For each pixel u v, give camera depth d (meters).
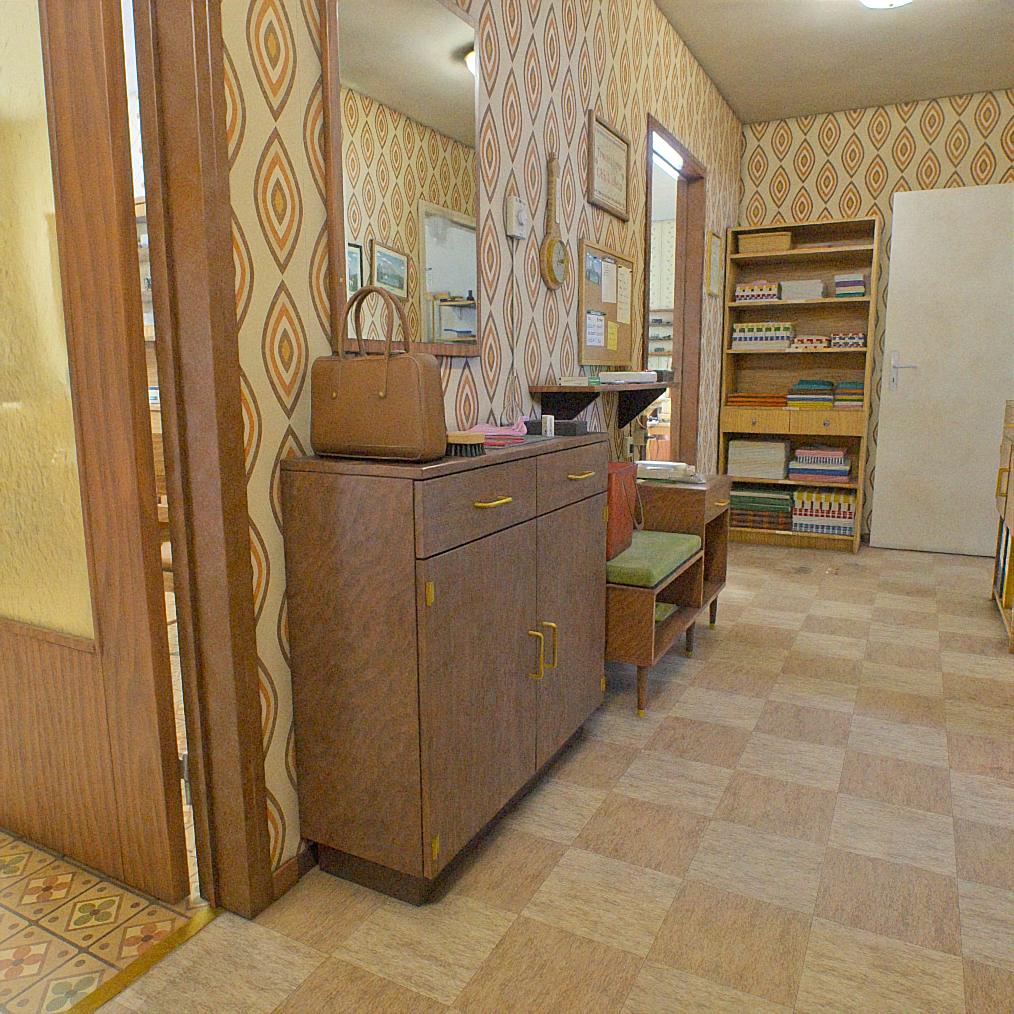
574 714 2.023
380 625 1.400
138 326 1.335
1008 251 4.066
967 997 1.266
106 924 1.450
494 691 1.608
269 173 1.380
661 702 2.441
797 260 4.598
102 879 1.582
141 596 1.396
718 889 1.549
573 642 1.979
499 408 2.209
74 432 1.409
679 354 4.142
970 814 1.801
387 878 1.528
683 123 3.598
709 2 3.123
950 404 4.292
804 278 4.656
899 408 4.405
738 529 4.713
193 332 1.299
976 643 2.948
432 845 1.430
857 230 4.459
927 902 1.501
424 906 1.504
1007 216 4.044
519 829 1.761
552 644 1.860
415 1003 1.268
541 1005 1.263
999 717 2.310
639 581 2.250
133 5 1.254
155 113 1.250
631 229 3.073
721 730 2.246
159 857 1.492
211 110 1.246
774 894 1.531
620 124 2.885
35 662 1.588
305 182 1.461
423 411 1.348
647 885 1.563
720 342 4.573
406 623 1.372
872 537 4.570
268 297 1.401
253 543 1.413
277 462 1.452
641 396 3.034
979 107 4.129
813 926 1.440
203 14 1.217
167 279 1.294
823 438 4.742
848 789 1.919
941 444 4.341
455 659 1.456
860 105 4.330
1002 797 1.872
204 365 1.299
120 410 1.347
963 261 4.161
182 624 1.424
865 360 4.570
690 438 4.183
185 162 1.251
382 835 1.476
